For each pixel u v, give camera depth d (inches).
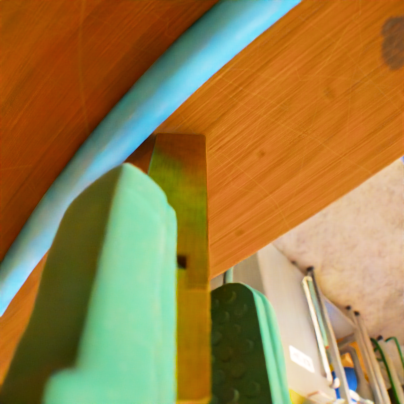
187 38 2.57
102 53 2.97
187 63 2.62
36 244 3.85
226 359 2.34
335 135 3.48
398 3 2.60
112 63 3.03
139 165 3.73
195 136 3.44
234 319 2.57
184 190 2.68
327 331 46.16
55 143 3.54
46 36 2.83
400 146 3.53
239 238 4.39
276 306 38.06
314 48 2.92
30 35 2.82
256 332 2.37
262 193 3.95
